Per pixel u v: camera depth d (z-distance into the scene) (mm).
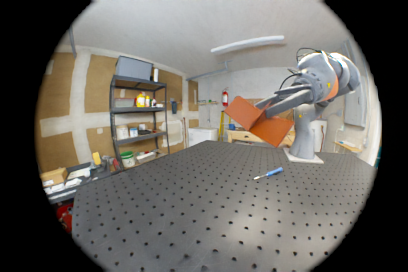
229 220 225
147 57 1386
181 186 395
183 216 241
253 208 258
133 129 1143
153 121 1824
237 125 2502
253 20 664
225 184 410
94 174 420
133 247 102
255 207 261
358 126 368
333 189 187
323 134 966
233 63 1877
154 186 373
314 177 317
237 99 212
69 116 532
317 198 196
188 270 80
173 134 2311
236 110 206
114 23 425
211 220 229
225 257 113
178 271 75
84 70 587
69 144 542
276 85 1818
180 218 232
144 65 1124
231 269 81
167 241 148
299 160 507
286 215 192
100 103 930
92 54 601
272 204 255
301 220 151
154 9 471
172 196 328
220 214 251
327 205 143
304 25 437
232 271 76
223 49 1315
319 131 1080
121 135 1000
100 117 959
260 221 202
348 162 280
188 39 1100
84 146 749
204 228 201
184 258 109
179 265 90
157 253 108
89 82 710
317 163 426
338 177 228
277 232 148
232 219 228
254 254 108
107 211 173
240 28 844
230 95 2474
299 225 139
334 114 887
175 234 174
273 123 153
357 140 379
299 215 171
